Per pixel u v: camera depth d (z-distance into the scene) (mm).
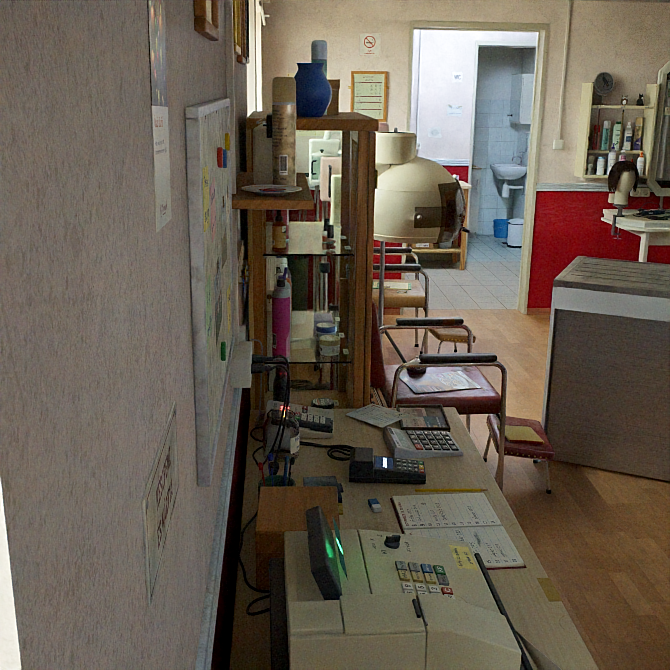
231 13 1644
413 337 5755
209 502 1219
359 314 2366
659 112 5917
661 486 3644
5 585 317
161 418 726
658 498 3537
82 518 432
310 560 1267
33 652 344
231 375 1755
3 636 323
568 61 5895
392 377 3566
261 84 5539
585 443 3779
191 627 959
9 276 317
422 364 3233
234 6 1766
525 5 5772
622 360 3619
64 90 400
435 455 2083
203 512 1121
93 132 463
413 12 5737
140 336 618
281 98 1772
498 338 5759
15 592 321
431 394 3376
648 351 3564
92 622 453
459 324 3763
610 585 2912
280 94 1770
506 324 6100
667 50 5919
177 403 841
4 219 311
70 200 411
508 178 9132
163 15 744
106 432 494
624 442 3703
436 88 7803
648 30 5872
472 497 1867
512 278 7568
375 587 1282
